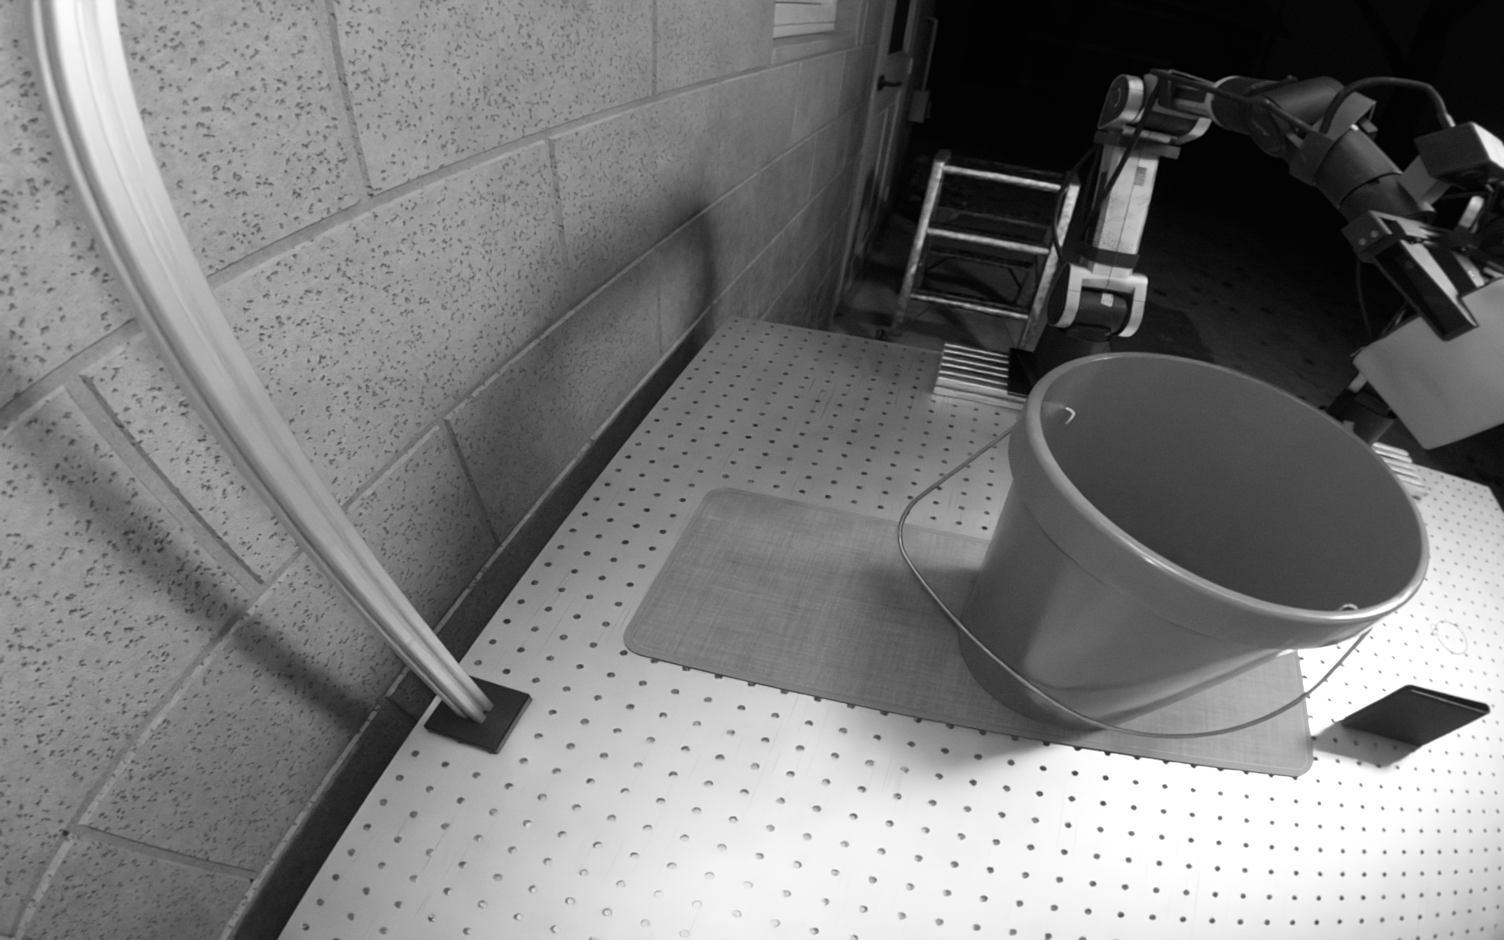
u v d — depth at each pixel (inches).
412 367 17.39
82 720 9.67
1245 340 103.43
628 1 18.93
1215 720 19.43
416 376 17.69
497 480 23.85
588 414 29.51
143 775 11.20
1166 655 13.30
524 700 19.20
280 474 9.23
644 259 29.28
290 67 9.69
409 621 13.87
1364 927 13.10
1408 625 22.44
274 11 8.52
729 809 17.39
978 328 97.49
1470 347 11.58
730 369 33.55
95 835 9.81
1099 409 18.12
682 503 26.37
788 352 35.01
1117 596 12.87
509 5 14.14
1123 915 14.78
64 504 8.93
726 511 25.99
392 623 13.14
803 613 22.55
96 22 3.67
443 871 15.33
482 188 17.11
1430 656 21.15
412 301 16.39
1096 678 15.49
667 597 22.81
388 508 18.32
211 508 12.29
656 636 21.60
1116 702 16.27
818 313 81.42
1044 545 14.34
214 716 13.30
